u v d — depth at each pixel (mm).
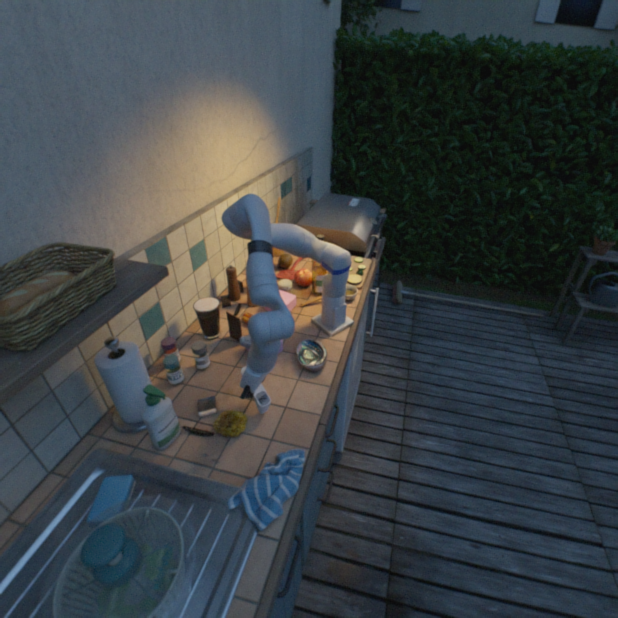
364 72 2805
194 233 1259
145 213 1042
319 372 1174
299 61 2022
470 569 1439
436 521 1596
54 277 672
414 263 3514
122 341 904
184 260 1227
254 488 799
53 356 573
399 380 2331
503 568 1449
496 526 1592
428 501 1672
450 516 1619
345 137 3016
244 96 1488
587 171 2815
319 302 1520
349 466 1797
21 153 676
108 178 891
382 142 2973
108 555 514
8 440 711
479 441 1974
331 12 2438
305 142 2378
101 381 941
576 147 2707
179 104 1103
